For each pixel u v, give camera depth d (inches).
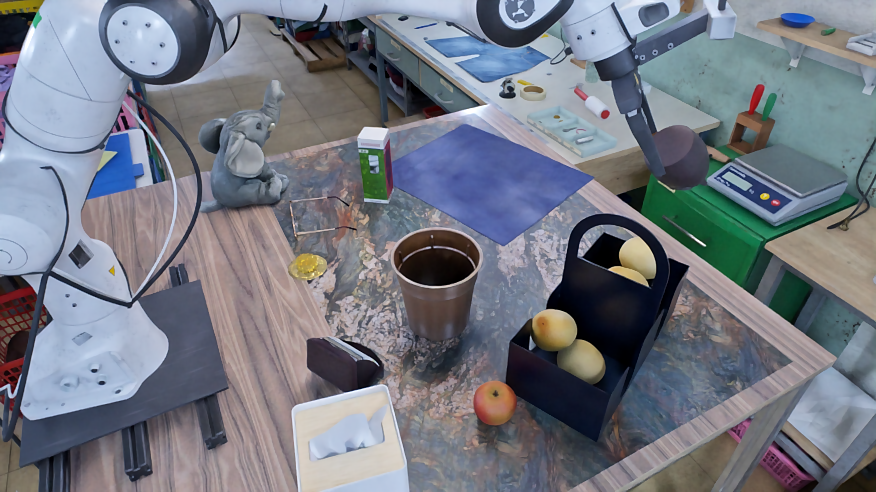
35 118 25.26
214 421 34.01
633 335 36.93
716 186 64.78
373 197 54.03
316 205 54.02
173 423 35.24
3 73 80.80
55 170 28.48
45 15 23.77
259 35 199.99
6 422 31.70
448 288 36.43
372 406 29.66
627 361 38.48
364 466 27.00
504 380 37.83
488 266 47.02
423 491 31.77
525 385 35.60
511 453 33.62
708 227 64.57
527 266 47.03
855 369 71.52
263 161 51.71
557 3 24.17
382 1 27.09
